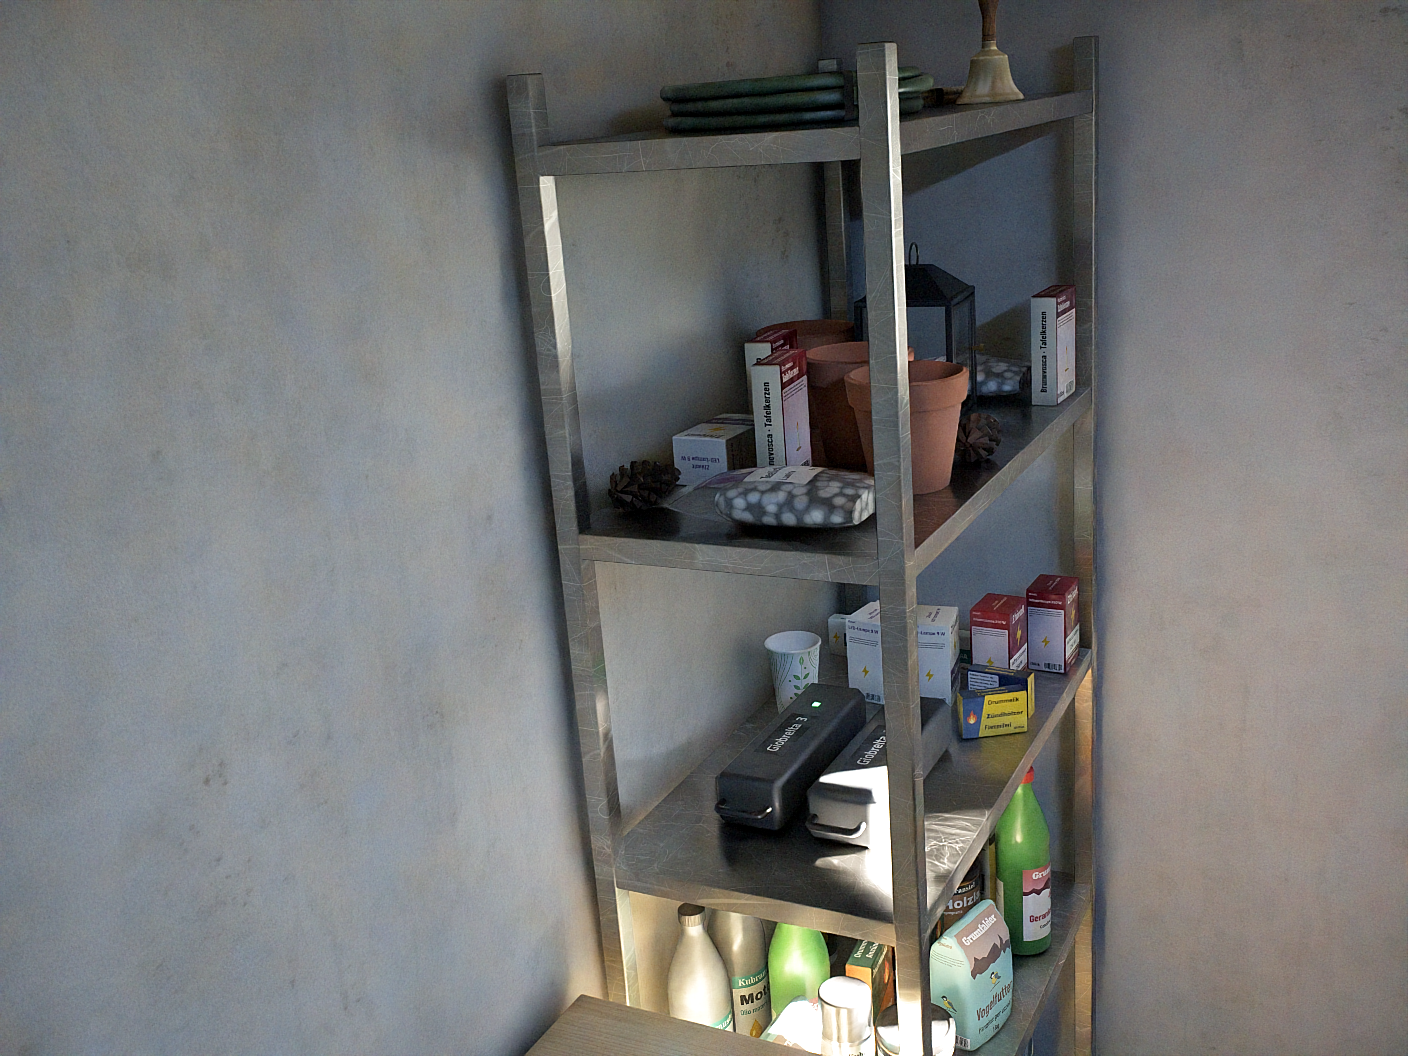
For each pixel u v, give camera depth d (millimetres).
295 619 1252
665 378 1811
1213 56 1936
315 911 1300
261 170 1181
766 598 2131
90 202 1036
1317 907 2224
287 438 1228
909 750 1459
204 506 1151
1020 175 2098
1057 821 2382
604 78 1637
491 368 1482
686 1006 1812
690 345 1865
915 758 1467
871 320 1340
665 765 1882
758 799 1725
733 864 1674
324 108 1241
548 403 1534
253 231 1178
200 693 1161
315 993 1308
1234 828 2246
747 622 2078
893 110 1286
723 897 1629
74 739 1056
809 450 1729
